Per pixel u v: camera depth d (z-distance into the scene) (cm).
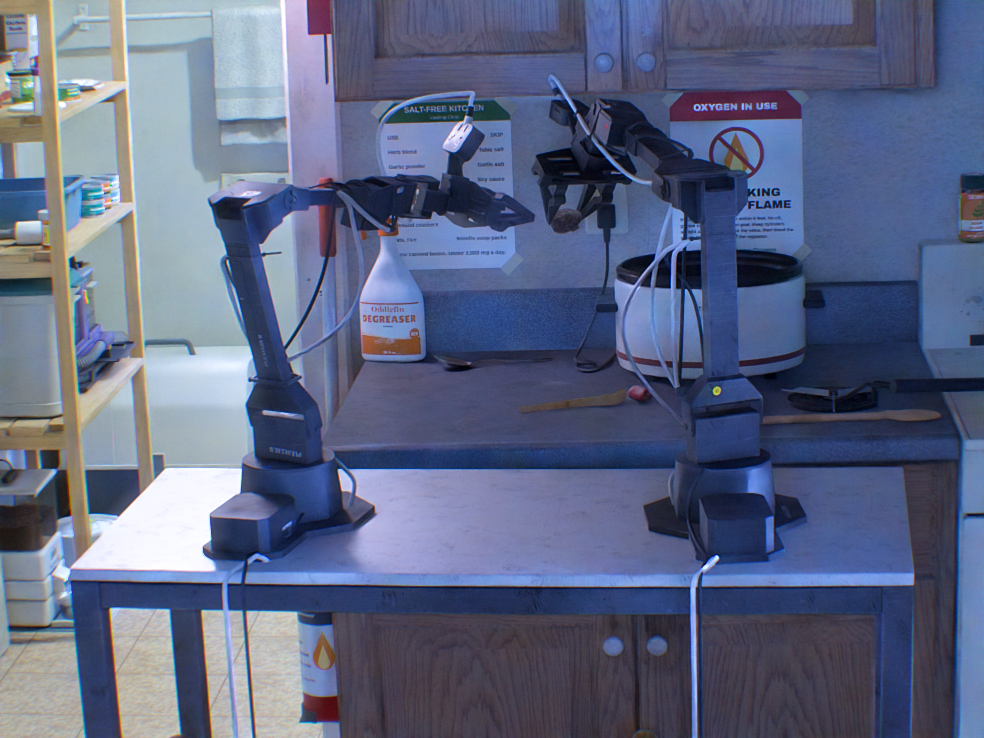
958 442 341.7
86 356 564.3
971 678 346.4
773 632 351.2
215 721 491.2
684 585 293.6
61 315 526.6
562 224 349.9
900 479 330.3
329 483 318.3
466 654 353.7
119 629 549.2
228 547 304.9
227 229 307.8
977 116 395.4
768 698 352.8
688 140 398.7
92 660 304.5
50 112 517.3
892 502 319.7
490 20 364.4
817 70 363.3
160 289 660.9
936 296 394.4
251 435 627.0
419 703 355.7
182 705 352.2
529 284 405.1
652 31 363.4
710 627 351.8
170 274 659.9
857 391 359.7
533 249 403.9
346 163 402.4
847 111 396.4
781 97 396.4
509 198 342.5
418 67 366.3
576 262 403.9
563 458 345.1
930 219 399.4
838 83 363.6
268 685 511.6
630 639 351.9
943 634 351.4
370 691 355.6
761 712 353.3
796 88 366.0
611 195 349.5
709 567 293.9
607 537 309.4
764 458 312.9
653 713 354.1
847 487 327.6
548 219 350.6
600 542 307.4
